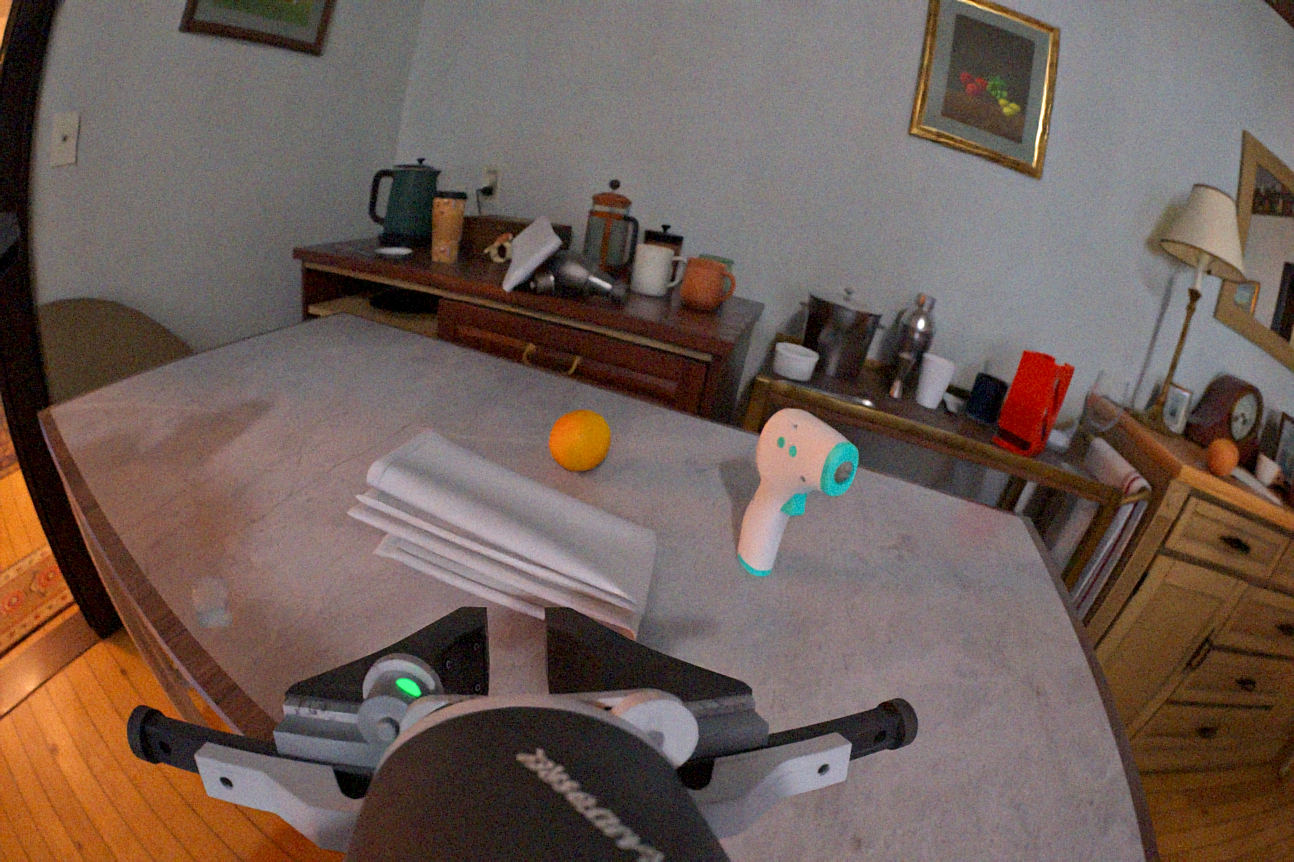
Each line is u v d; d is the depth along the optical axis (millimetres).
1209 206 655
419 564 339
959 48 922
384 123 1376
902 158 1086
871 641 392
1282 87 487
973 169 1036
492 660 319
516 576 348
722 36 1104
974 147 999
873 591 456
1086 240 985
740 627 392
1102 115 851
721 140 1206
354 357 747
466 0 1235
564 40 1215
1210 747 760
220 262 1003
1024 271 1074
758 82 1125
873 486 661
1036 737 292
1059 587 490
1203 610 705
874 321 1027
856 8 977
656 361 898
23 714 409
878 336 1255
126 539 289
